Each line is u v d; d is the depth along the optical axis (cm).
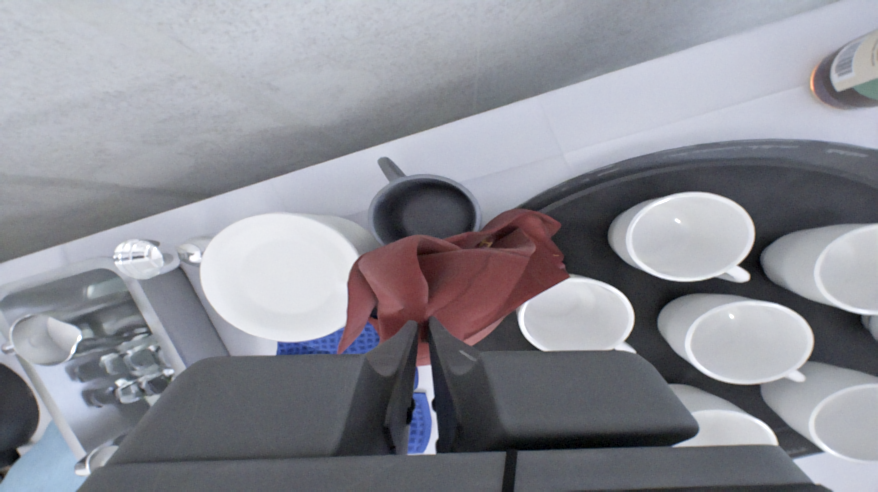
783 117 25.9
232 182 59.1
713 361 25.1
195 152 42.8
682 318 23.5
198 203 32.8
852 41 23.0
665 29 42.7
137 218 65.1
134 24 20.5
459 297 14.7
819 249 21.1
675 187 27.0
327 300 25.3
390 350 8.6
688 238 25.9
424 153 29.5
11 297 29.6
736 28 49.2
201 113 33.4
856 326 26.9
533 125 28.1
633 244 27.1
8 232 54.1
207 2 20.3
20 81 23.2
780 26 25.1
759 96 25.9
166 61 24.5
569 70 49.0
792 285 23.1
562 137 28.0
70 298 34.0
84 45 21.3
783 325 23.1
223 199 32.3
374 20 26.4
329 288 25.2
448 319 14.7
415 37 30.2
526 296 22.0
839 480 29.2
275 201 31.7
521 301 22.1
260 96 32.8
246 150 46.5
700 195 21.2
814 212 26.1
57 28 19.6
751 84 25.8
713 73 26.0
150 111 30.8
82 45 21.3
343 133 48.7
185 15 20.8
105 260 27.3
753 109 26.1
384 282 14.8
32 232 57.4
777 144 24.5
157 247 24.4
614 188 27.5
